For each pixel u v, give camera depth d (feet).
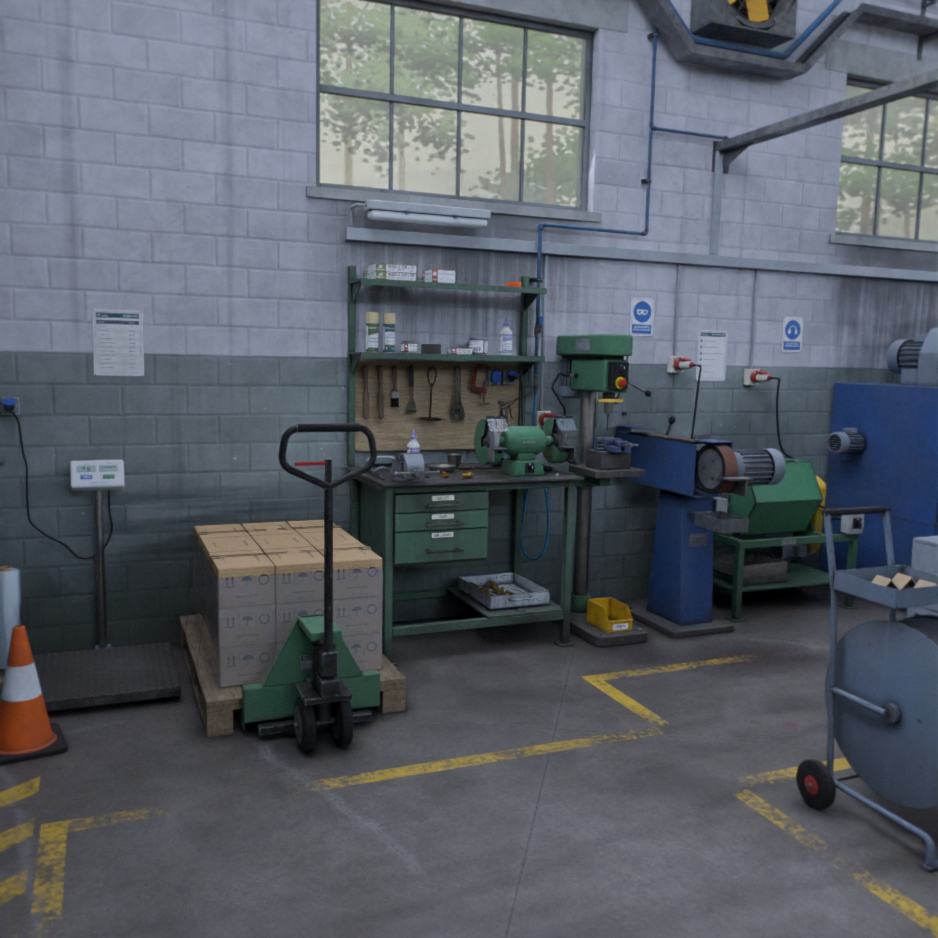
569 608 15.121
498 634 15.709
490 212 15.423
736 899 8.098
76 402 13.853
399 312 15.619
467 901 7.982
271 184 14.536
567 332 16.905
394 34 15.198
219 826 9.154
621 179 16.925
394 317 14.988
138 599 14.575
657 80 16.946
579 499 16.325
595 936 7.536
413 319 15.731
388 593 13.850
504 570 17.042
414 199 15.403
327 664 10.586
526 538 17.133
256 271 14.621
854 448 18.448
